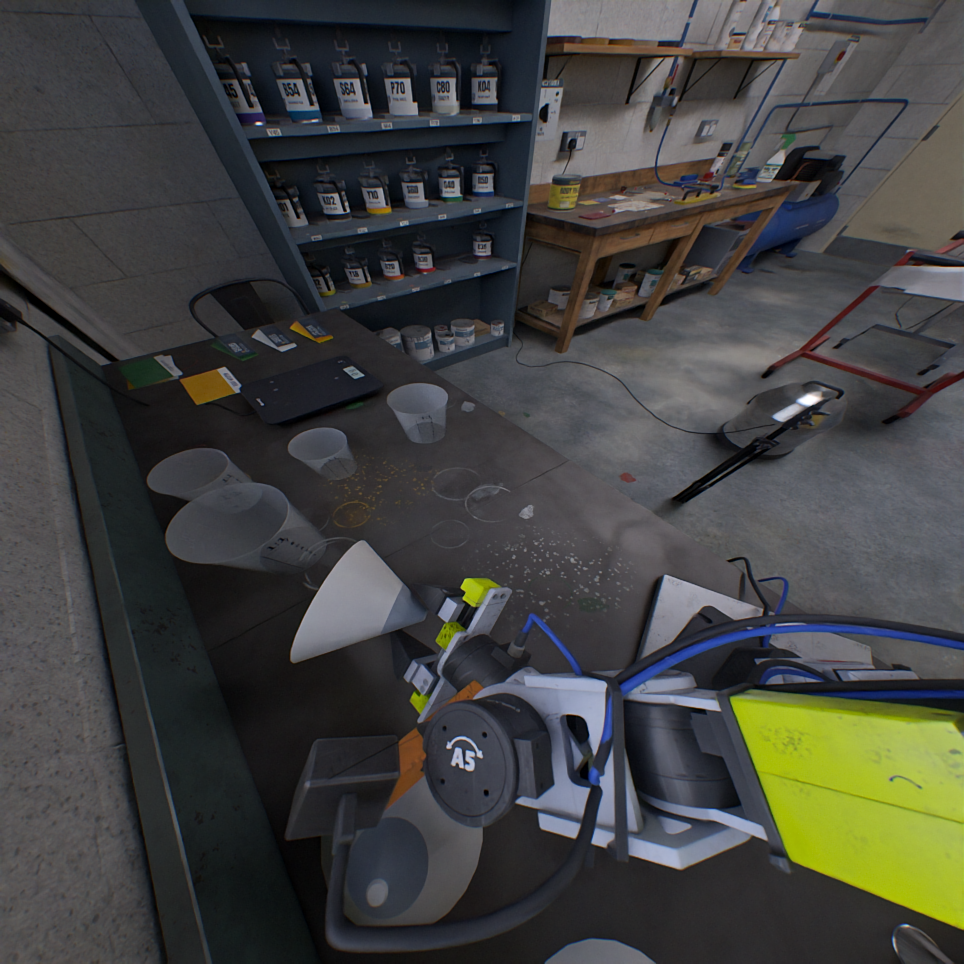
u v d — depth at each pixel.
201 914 0.221
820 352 2.375
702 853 0.140
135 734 0.281
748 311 2.807
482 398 2.066
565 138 1.781
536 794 0.144
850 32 2.269
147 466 0.605
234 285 1.320
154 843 0.240
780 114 2.517
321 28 1.093
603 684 0.181
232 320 1.635
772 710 0.147
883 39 2.481
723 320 2.706
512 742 0.158
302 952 0.254
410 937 0.108
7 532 0.347
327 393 0.697
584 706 0.183
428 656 0.305
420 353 2.081
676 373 2.222
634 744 0.181
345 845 0.131
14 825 0.208
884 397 2.033
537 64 1.240
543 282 2.564
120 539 0.422
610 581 0.457
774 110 2.453
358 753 0.160
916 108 2.797
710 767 0.163
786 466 1.678
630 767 0.181
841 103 2.718
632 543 0.494
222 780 0.301
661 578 0.446
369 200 1.422
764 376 2.142
